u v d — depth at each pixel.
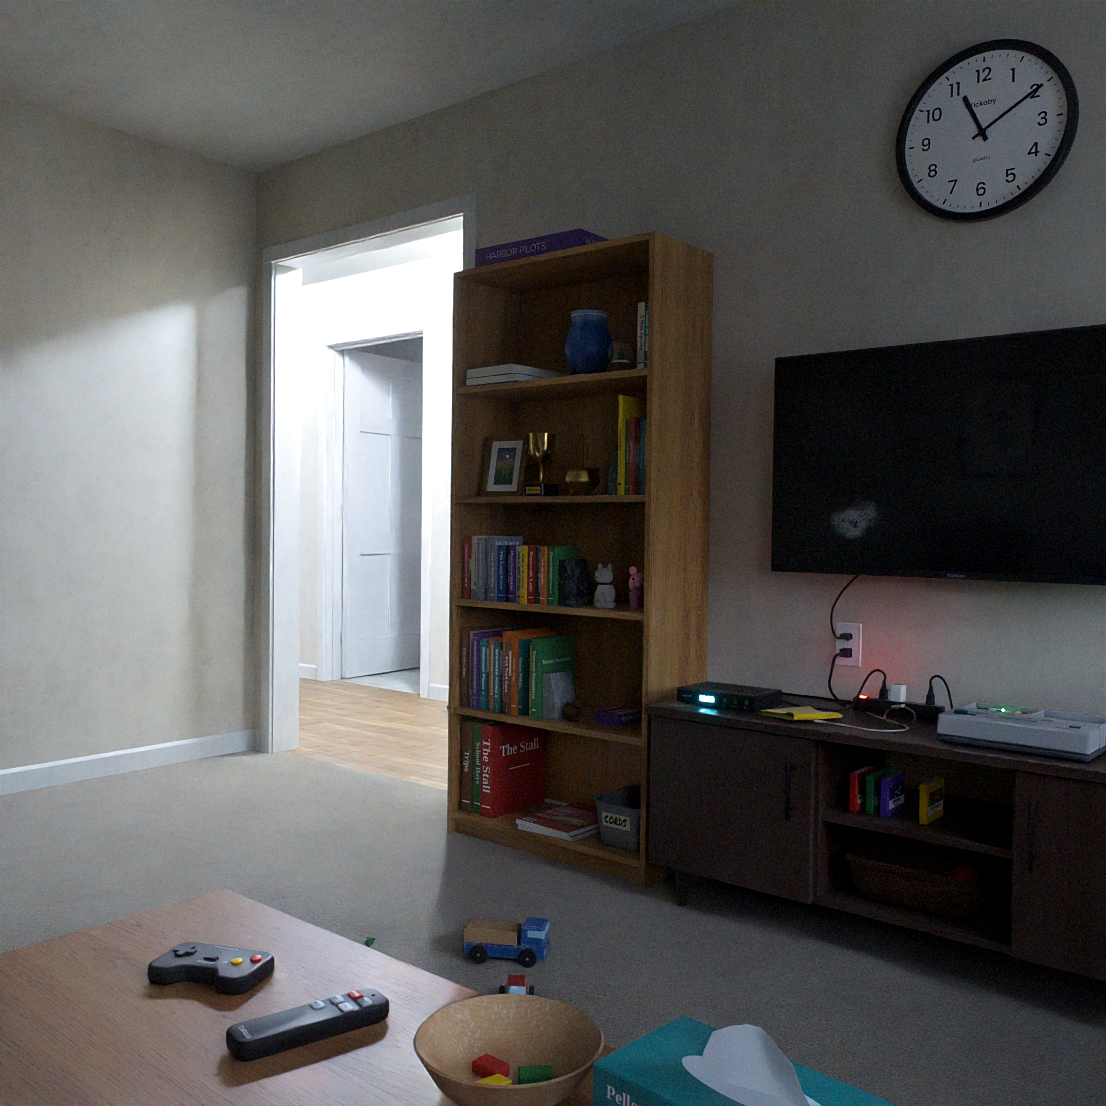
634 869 2.860
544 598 3.069
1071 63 2.395
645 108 3.149
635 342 3.173
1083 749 2.044
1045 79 2.410
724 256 2.981
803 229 2.825
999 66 2.475
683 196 3.067
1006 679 2.503
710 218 3.009
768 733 2.454
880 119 2.684
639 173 3.166
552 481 3.390
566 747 3.366
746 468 2.945
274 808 3.550
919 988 2.219
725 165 2.976
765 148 2.894
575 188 3.324
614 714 2.994
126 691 4.038
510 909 2.645
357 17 3.048
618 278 3.211
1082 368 2.265
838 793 2.475
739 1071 0.792
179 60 3.348
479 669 3.247
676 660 2.906
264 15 3.043
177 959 1.160
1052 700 2.438
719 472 3.001
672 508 2.870
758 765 2.472
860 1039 1.994
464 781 3.295
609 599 2.994
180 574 4.200
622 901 2.711
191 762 4.210
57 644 3.828
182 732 4.226
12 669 3.708
